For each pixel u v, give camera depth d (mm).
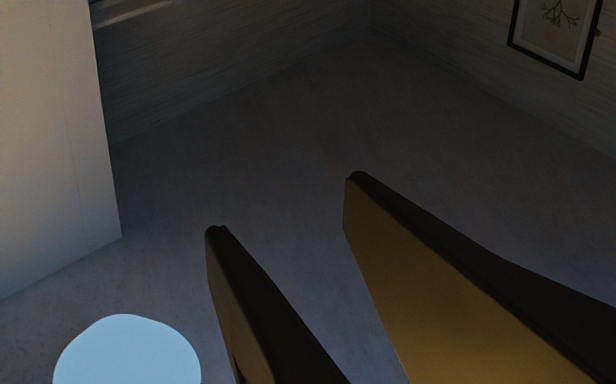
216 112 3129
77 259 2458
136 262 2467
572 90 2986
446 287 116
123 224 2602
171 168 2843
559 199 2769
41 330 2235
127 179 2787
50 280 2391
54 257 2387
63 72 2096
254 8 3109
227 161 2884
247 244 2547
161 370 1341
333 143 2988
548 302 107
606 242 2599
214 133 3017
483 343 114
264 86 3288
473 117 3156
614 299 2395
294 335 102
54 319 2270
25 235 2268
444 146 2995
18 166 2138
